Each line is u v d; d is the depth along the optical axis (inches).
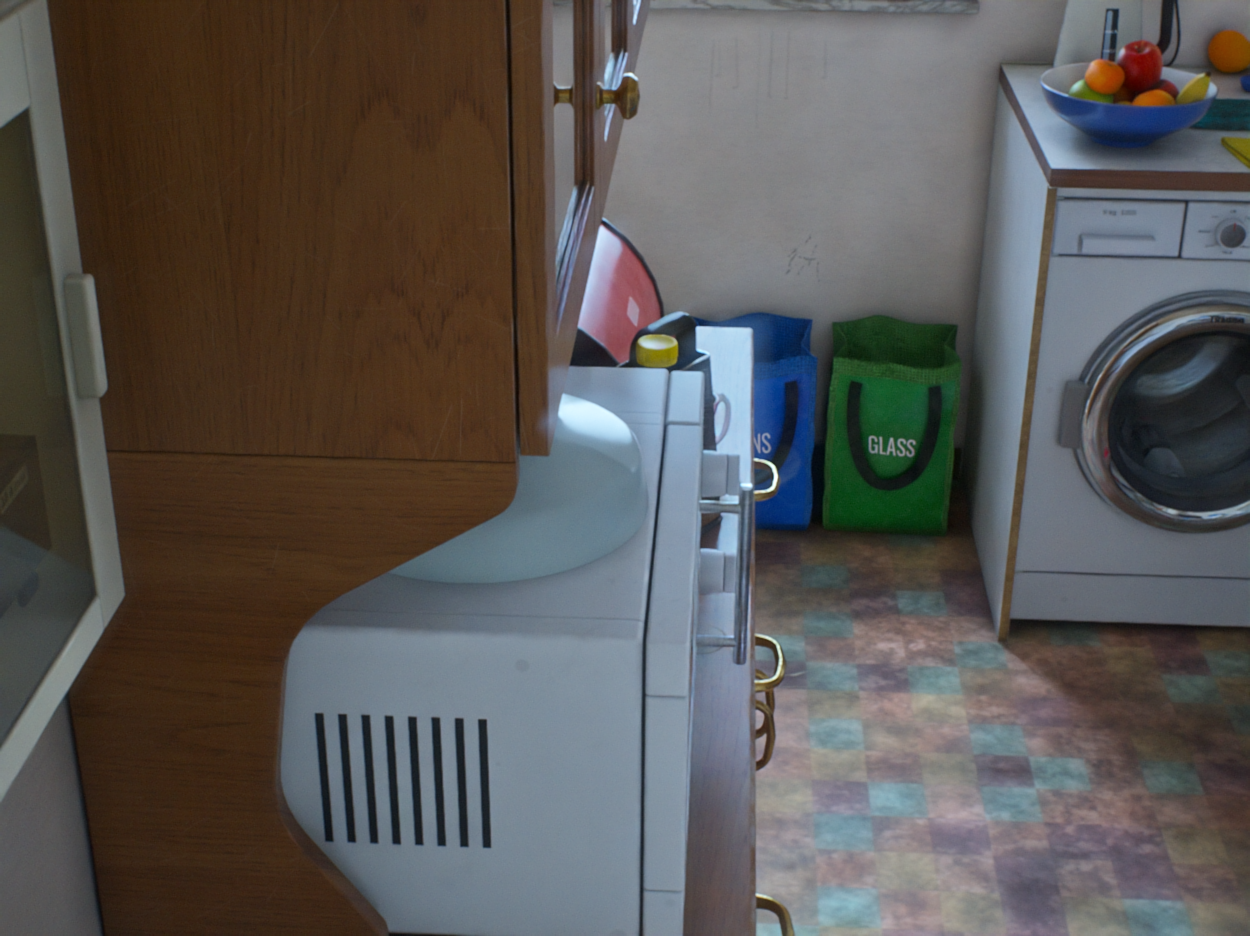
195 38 40.08
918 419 143.78
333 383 43.51
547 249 42.06
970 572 143.40
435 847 51.70
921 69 142.81
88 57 40.41
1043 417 128.64
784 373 143.49
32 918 46.29
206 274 42.49
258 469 44.64
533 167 40.99
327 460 44.42
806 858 111.83
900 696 127.76
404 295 42.43
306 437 44.18
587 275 54.40
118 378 43.79
